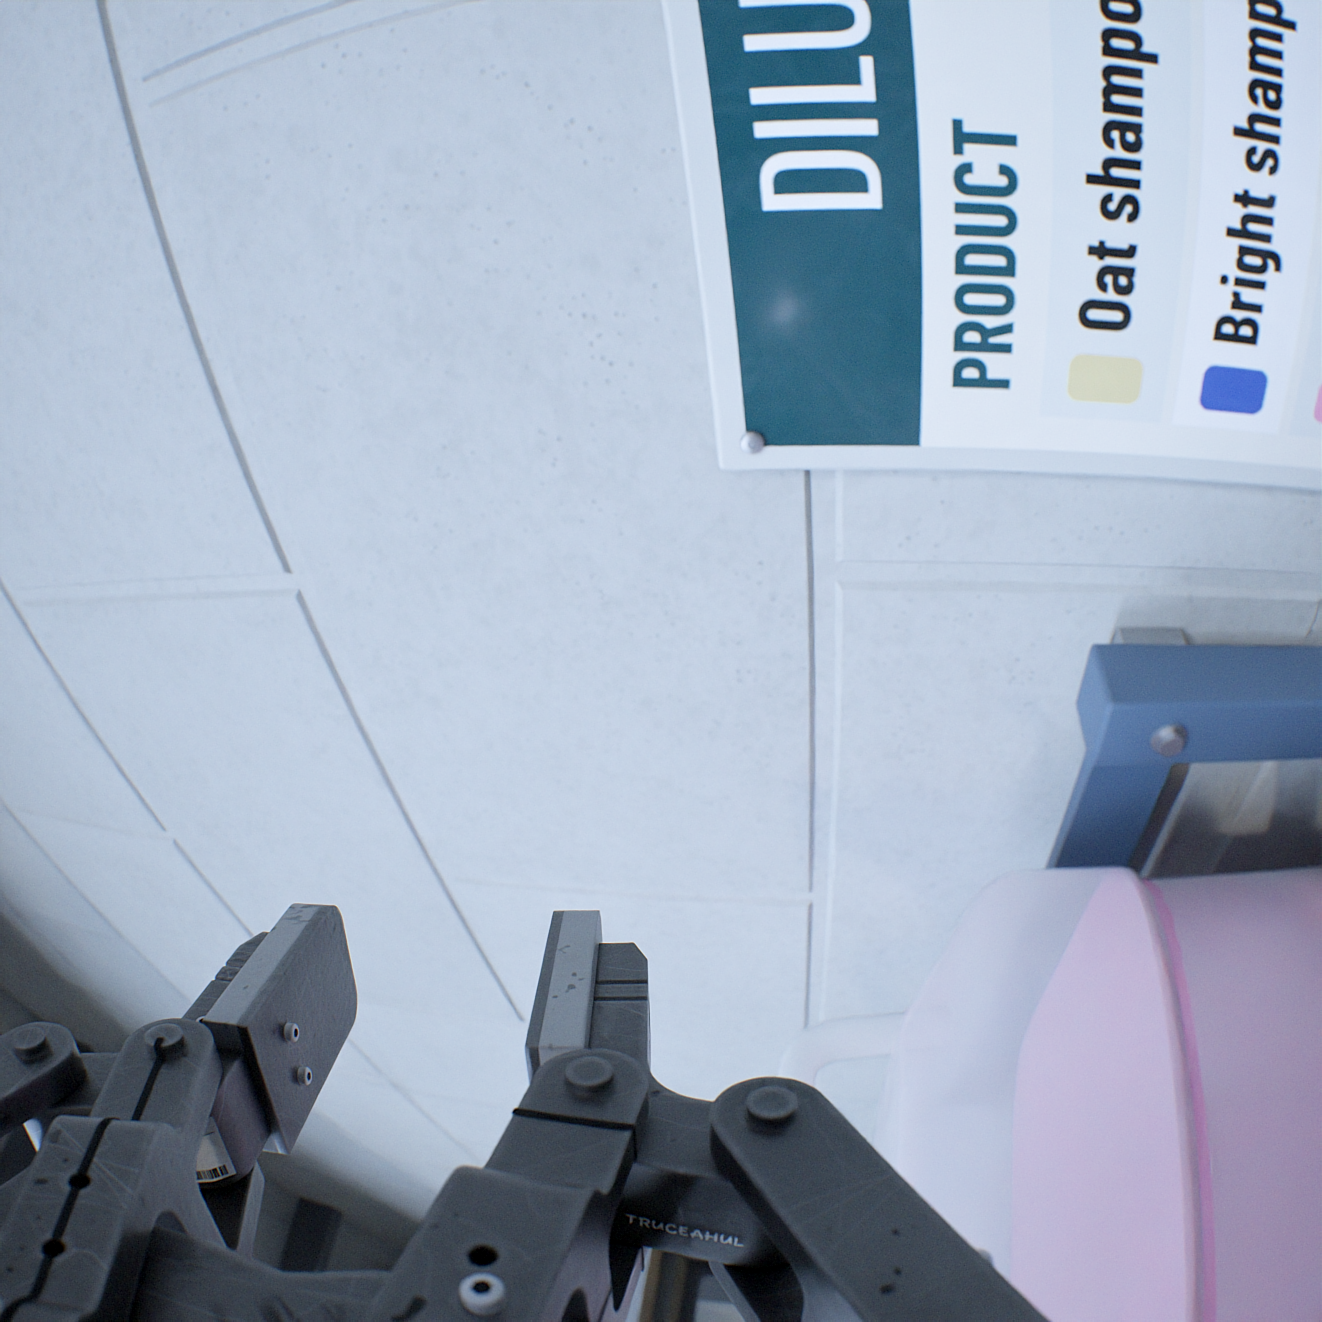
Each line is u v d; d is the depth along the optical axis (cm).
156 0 19.9
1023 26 17.8
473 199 24.9
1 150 23.6
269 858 55.5
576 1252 5.8
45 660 45.4
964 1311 5.0
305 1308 5.2
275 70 22.0
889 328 25.1
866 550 31.9
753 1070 67.1
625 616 35.8
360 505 33.9
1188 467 26.0
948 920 47.6
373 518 34.3
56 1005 110.3
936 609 33.1
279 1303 5.2
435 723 42.3
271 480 33.6
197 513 35.5
